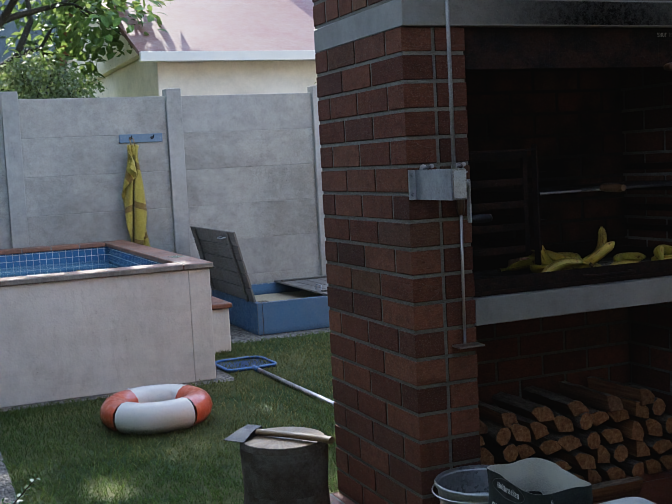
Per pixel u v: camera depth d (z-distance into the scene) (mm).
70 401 5649
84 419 5214
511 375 3990
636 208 4090
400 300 3235
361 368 3555
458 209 3149
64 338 5688
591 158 4078
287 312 7586
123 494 3960
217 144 8736
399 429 3311
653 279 3506
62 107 8219
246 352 6749
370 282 3425
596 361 4146
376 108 3273
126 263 7542
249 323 7695
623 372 4202
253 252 8920
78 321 5712
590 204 4088
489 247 3638
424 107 3123
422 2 3082
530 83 3946
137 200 8362
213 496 3865
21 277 5630
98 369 5771
